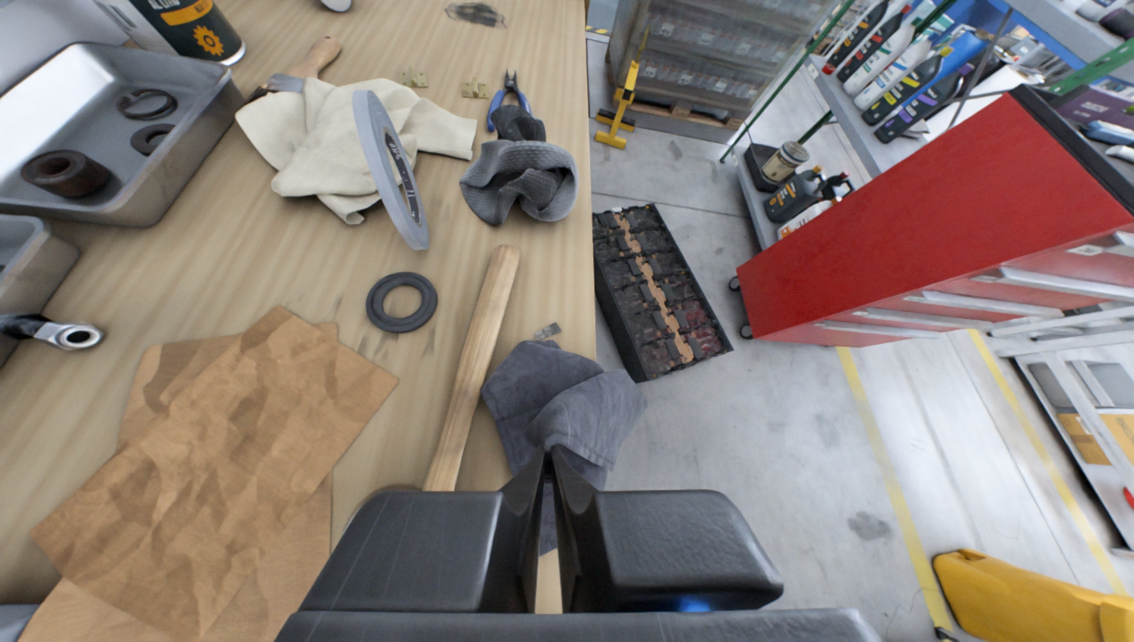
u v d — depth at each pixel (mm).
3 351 185
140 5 260
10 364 188
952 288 689
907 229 726
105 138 264
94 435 181
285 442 196
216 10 304
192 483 179
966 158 629
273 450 193
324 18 391
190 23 286
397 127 292
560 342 260
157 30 277
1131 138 530
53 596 142
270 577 169
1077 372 1389
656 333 1121
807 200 1355
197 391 198
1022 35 3842
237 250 244
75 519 162
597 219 1305
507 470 214
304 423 202
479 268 276
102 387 192
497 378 204
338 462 198
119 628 146
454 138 322
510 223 302
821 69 1232
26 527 160
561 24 488
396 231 277
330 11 400
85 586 149
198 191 260
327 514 185
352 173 268
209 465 184
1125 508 1277
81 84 267
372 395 217
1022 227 548
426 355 237
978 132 613
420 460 207
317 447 198
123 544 161
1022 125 555
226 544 170
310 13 391
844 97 1161
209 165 272
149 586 156
